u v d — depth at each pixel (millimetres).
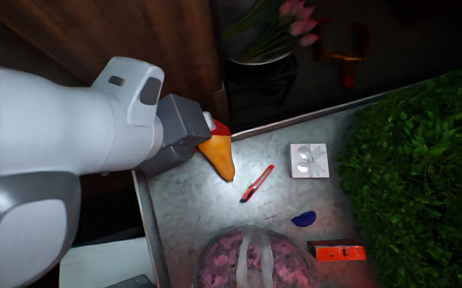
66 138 163
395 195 418
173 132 258
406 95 453
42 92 153
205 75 429
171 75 398
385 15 1802
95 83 234
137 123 215
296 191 571
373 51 1716
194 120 279
